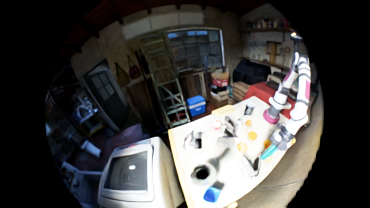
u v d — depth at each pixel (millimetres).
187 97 2146
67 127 1538
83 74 898
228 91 1757
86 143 1098
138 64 1372
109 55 1007
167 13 803
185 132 604
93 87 1285
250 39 1207
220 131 537
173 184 412
